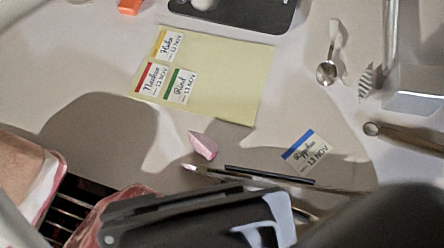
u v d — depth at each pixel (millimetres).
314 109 418
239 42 478
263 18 472
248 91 439
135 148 420
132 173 405
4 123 459
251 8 483
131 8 510
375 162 379
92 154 423
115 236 154
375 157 382
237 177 388
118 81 471
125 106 451
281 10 475
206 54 475
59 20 539
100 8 542
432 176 366
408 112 392
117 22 524
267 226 157
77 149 428
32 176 344
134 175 403
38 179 344
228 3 493
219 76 455
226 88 445
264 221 136
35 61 504
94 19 532
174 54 480
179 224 148
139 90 457
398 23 463
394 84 376
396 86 369
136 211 170
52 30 530
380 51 446
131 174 404
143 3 537
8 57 513
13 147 363
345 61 445
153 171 403
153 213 158
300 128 408
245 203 153
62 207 392
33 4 75
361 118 405
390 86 388
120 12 525
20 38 529
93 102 459
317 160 387
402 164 375
